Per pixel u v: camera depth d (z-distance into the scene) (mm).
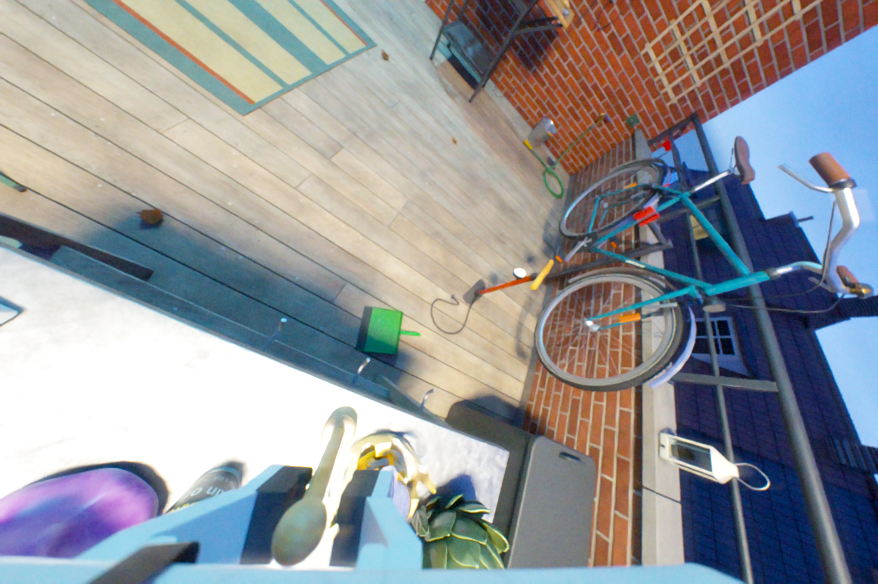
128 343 176
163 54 878
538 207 2188
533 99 2254
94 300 171
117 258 618
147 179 786
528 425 1368
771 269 646
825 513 601
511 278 1742
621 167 1537
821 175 506
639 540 762
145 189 778
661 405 953
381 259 1210
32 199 640
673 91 1811
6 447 138
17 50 678
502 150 2071
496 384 1445
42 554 109
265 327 884
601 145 2355
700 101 1794
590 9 1630
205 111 921
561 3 1414
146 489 157
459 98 1896
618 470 913
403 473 243
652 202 1172
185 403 186
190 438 183
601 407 1099
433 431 297
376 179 1297
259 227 943
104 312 172
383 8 1641
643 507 784
